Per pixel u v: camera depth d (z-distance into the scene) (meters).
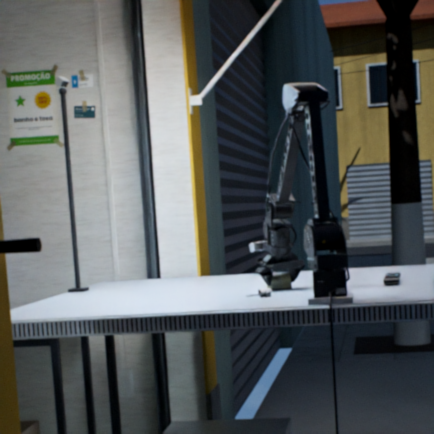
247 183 6.093
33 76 3.897
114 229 3.905
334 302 2.395
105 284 3.618
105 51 3.841
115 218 3.910
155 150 3.783
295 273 2.890
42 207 3.952
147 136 3.788
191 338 3.844
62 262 3.965
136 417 3.989
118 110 3.859
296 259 2.889
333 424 4.926
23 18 3.877
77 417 4.029
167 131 3.767
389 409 5.195
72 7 3.842
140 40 3.748
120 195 3.896
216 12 5.155
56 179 3.930
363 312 2.348
